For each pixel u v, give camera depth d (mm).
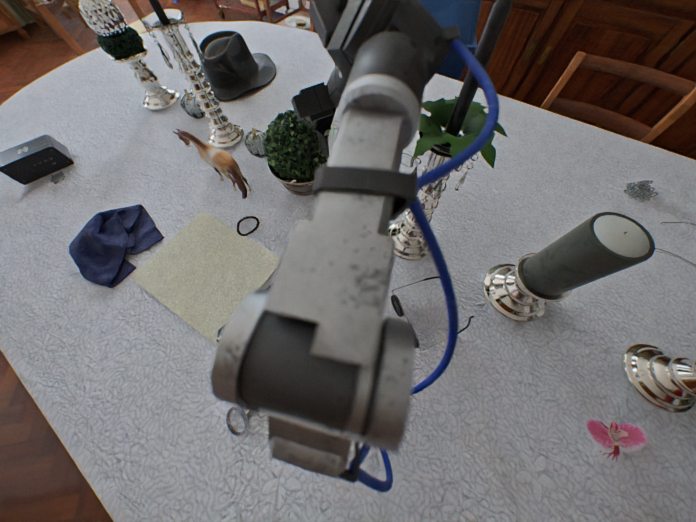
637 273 597
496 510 408
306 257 118
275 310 109
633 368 488
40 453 1042
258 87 970
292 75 1030
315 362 109
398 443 103
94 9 692
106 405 485
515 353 519
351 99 154
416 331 543
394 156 141
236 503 416
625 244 335
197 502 417
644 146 794
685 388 430
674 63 1301
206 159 677
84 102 966
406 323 130
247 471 436
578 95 1612
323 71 1039
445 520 404
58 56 2615
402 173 134
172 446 453
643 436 436
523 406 475
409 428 462
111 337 547
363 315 107
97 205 724
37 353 532
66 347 537
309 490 423
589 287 583
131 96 979
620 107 1537
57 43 2752
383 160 140
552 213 683
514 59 1666
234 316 118
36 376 511
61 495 979
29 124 907
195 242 654
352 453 446
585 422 452
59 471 1013
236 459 444
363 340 104
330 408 107
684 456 436
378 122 151
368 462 440
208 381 504
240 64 940
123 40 760
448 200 710
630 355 502
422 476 430
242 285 596
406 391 102
